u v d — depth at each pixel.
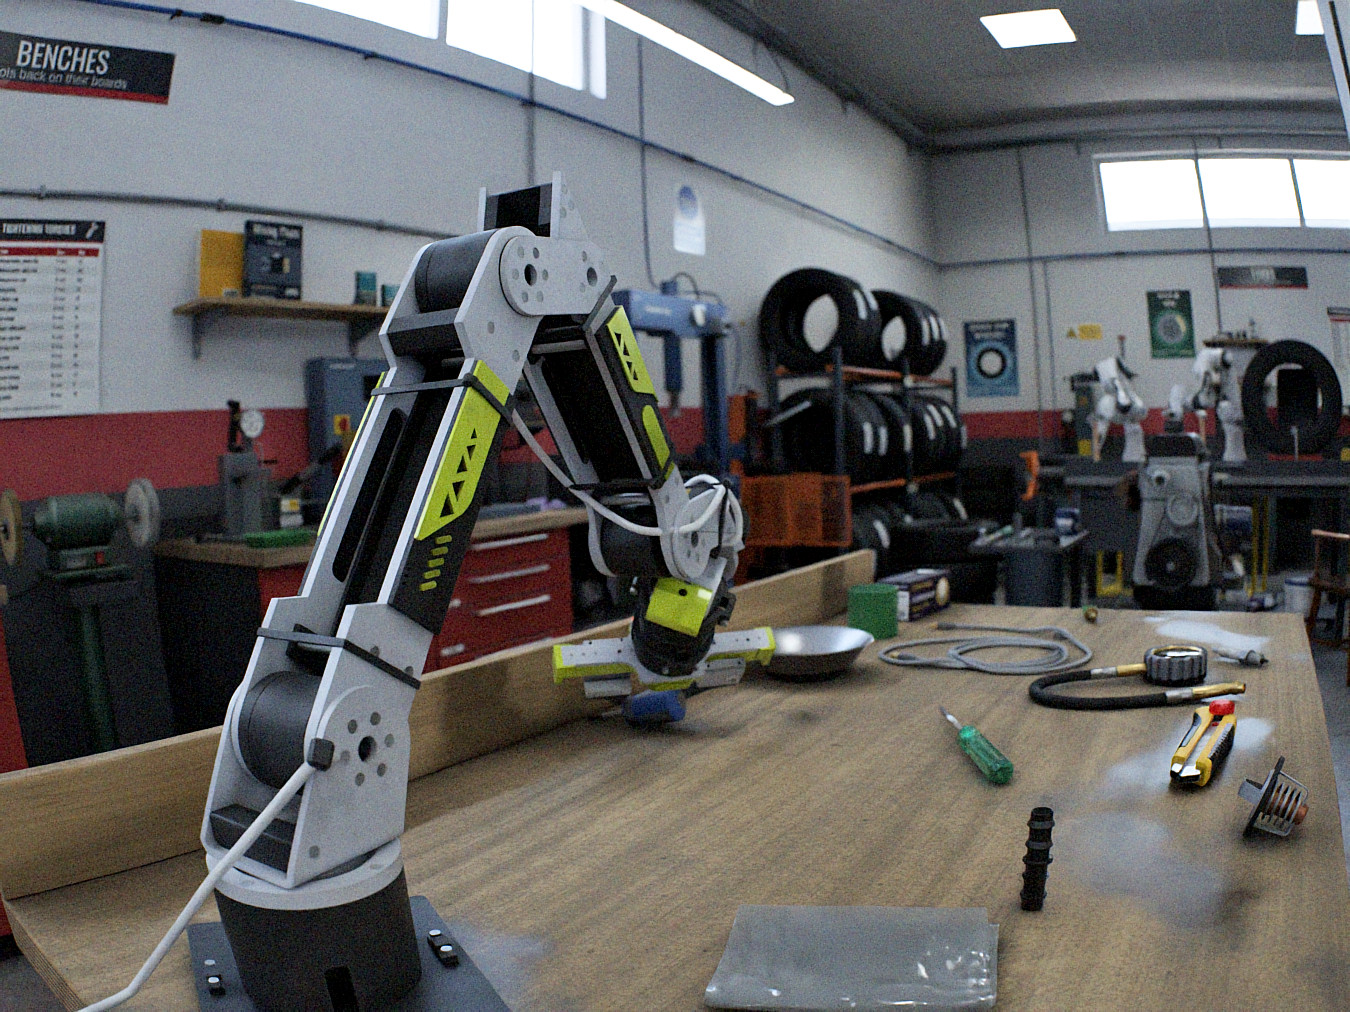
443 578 0.446
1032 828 0.462
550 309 0.523
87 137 2.311
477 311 0.474
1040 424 8.088
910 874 0.532
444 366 0.523
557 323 0.613
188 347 2.725
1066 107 7.353
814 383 6.321
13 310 2.161
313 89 3.049
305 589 0.443
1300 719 0.694
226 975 0.380
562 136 4.204
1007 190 8.053
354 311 3.004
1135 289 7.499
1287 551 6.887
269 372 2.994
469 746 0.786
